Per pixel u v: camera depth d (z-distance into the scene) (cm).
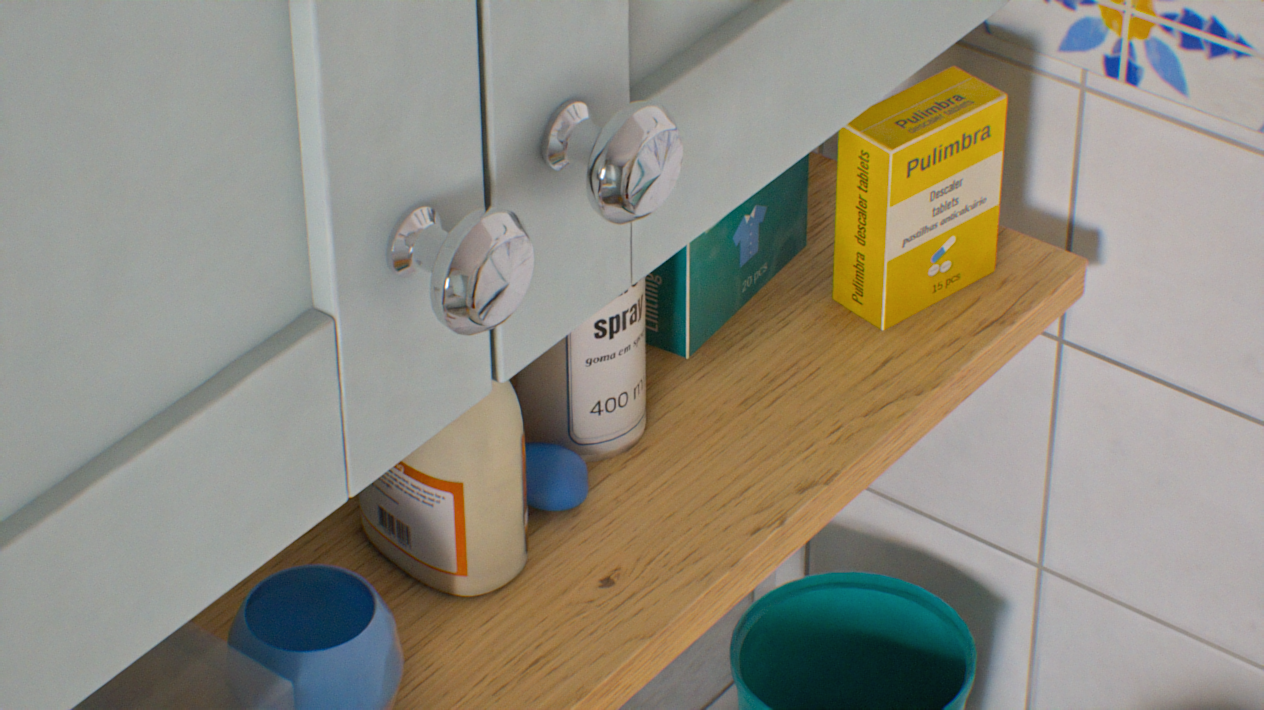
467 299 80.7
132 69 73.1
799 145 98.2
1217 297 154.9
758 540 137.4
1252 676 165.7
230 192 77.6
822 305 151.5
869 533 178.7
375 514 135.2
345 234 80.7
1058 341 162.8
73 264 73.9
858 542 179.7
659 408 145.1
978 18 104.8
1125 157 154.3
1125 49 151.1
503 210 81.5
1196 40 148.3
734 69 93.3
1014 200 160.1
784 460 141.9
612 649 131.8
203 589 81.3
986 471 170.6
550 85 85.8
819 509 140.5
